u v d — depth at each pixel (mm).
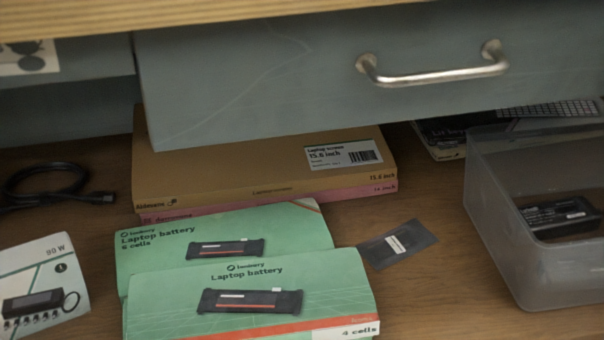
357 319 779
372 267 918
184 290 818
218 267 848
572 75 534
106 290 894
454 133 1102
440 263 922
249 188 976
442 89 518
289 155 1029
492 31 495
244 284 824
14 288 788
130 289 821
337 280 827
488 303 865
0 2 380
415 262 924
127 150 1141
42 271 794
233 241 924
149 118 485
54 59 446
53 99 1208
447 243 952
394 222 989
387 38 482
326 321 777
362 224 986
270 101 495
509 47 507
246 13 412
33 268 786
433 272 909
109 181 1076
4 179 1085
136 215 1011
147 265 891
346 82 498
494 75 479
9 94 1186
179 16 405
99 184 1070
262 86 486
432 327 837
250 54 469
